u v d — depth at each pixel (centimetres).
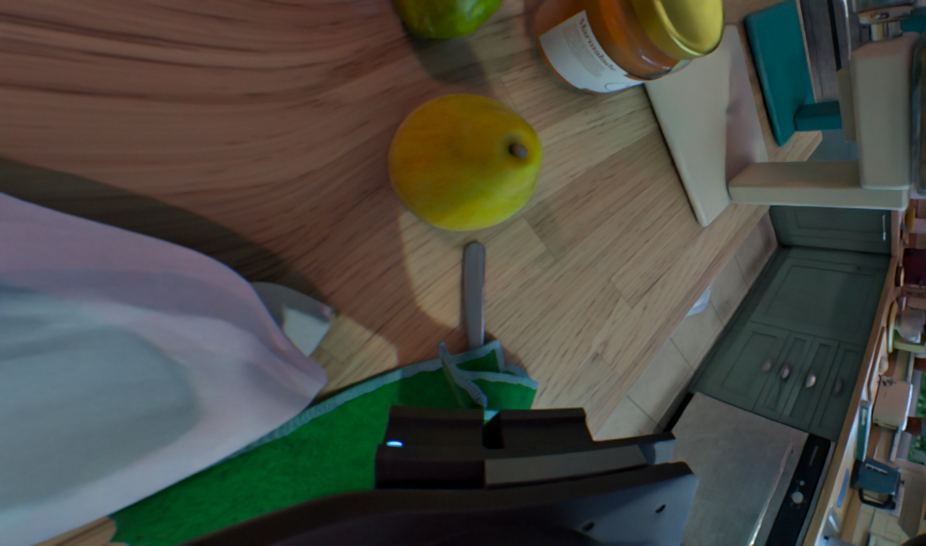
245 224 8.6
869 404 138.9
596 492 6.9
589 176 23.8
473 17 12.6
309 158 9.8
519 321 20.1
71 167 7.3
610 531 7.3
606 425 129.1
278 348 7.7
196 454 7.8
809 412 144.4
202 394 7.9
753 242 221.5
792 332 182.1
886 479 141.2
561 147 21.6
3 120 7.0
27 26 7.1
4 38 7.1
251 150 8.6
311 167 9.9
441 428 6.9
